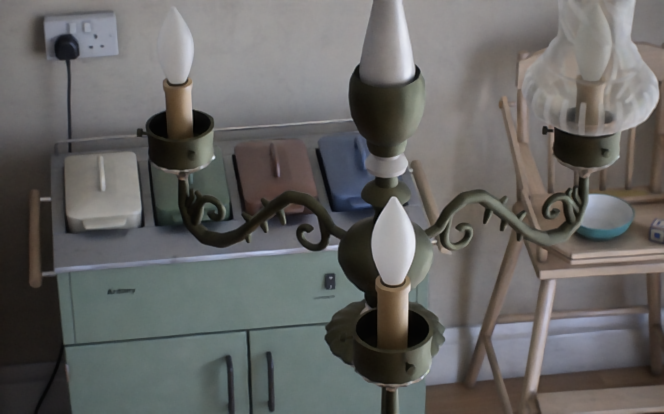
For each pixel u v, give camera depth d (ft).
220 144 13.181
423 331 3.793
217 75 13.235
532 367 13.019
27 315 14.055
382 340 3.737
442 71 13.458
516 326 14.671
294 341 12.446
